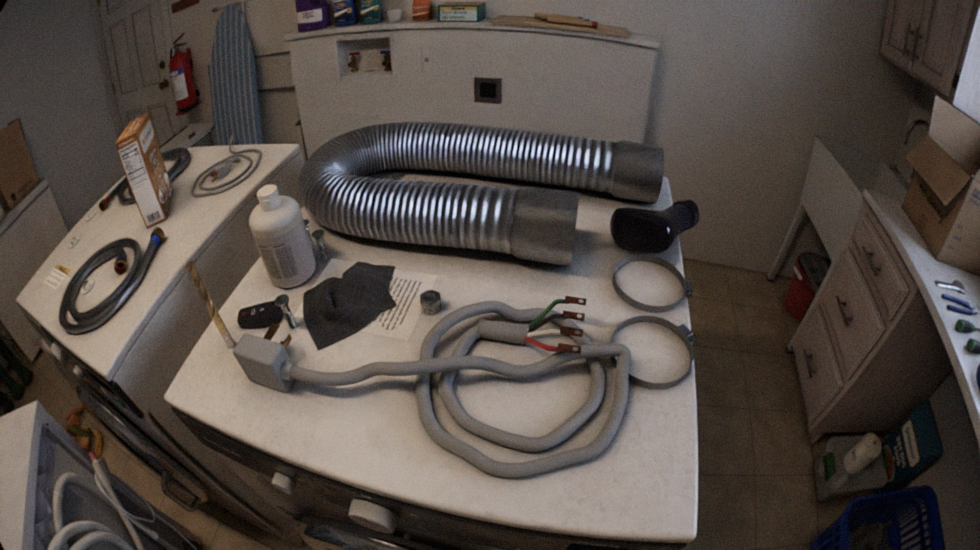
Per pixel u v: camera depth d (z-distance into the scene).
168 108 2.199
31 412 0.467
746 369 1.713
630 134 1.771
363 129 0.819
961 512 0.668
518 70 1.687
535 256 0.639
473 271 0.666
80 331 0.518
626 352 0.517
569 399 0.508
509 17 1.585
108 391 0.539
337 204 0.661
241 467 0.578
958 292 0.751
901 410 1.168
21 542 0.273
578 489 0.424
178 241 0.716
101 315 0.540
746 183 1.884
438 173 0.876
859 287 1.156
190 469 0.749
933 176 0.816
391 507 0.446
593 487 0.425
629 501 0.411
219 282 0.782
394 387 0.515
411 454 0.451
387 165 0.844
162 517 0.887
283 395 0.494
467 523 0.424
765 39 1.412
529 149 0.782
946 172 0.762
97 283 0.625
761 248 2.092
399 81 1.808
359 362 0.539
